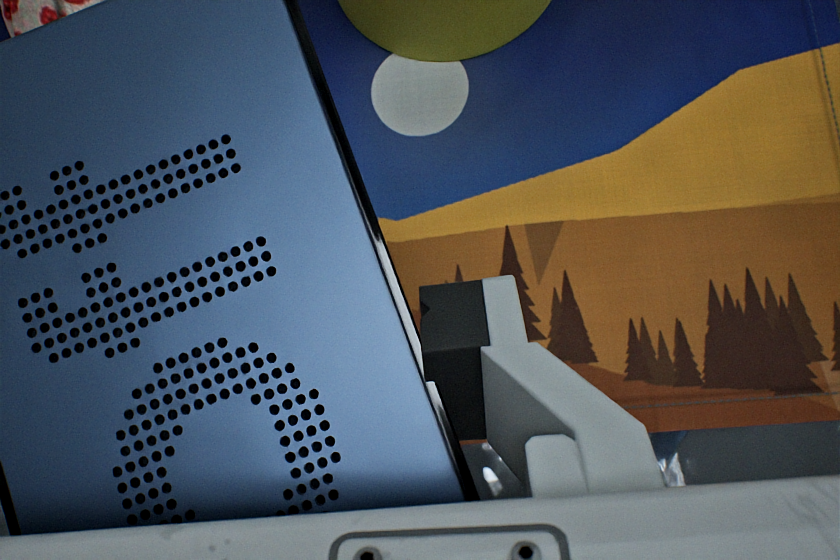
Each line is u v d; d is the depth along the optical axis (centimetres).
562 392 9.0
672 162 29.2
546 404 8.8
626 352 27.7
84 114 11.0
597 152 29.7
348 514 7.1
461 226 29.6
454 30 29.2
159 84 11.0
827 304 27.2
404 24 29.2
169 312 10.8
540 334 28.2
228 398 10.4
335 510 10.2
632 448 8.1
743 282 27.8
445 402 10.6
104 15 11.2
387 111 31.2
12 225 11.0
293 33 11.0
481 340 10.0
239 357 10.6
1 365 10.7
